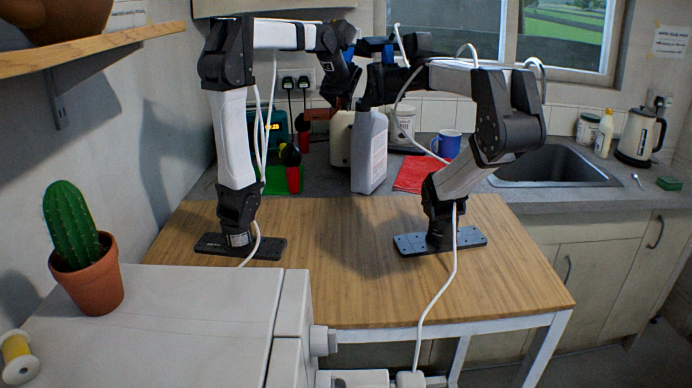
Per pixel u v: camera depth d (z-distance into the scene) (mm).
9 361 279
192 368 328
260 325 383
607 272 1225
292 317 397
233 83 624
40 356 315
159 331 368
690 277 1496
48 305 384
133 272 455
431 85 682
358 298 666
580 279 1235
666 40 1336
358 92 1507
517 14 1397
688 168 1511
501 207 940
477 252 775
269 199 1000
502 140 493
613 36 1407
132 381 306
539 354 682
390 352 1383
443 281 699
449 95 1510
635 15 1296
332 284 701
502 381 1474
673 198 1033
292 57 1439
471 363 1531
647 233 1146
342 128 1169
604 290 1269
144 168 851
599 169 1238
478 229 835
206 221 904
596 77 1506
